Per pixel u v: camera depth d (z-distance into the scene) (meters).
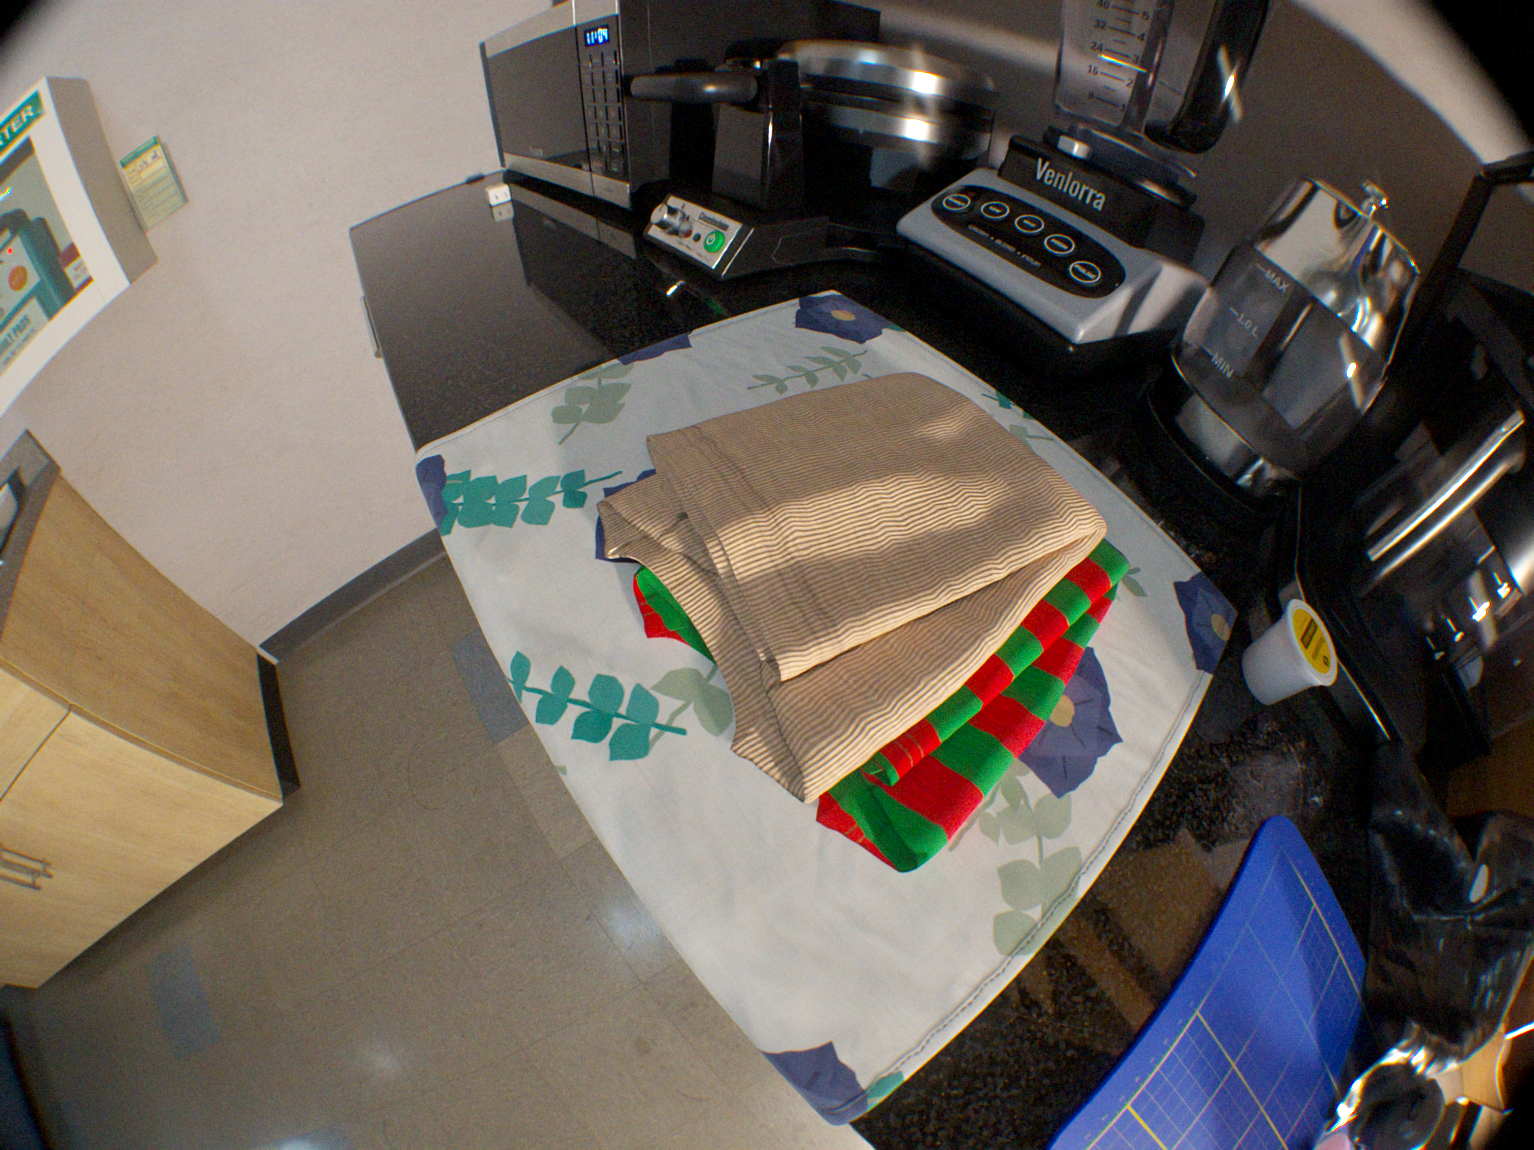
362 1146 0.525
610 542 0.219
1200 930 0.133
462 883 0.907
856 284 0.374
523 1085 0.689
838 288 0.367
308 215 0.528
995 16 0.264
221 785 0.680
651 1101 0.694
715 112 0.387
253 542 0.883
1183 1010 0.114
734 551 0.192
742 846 0.163
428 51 0.422
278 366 0.688
